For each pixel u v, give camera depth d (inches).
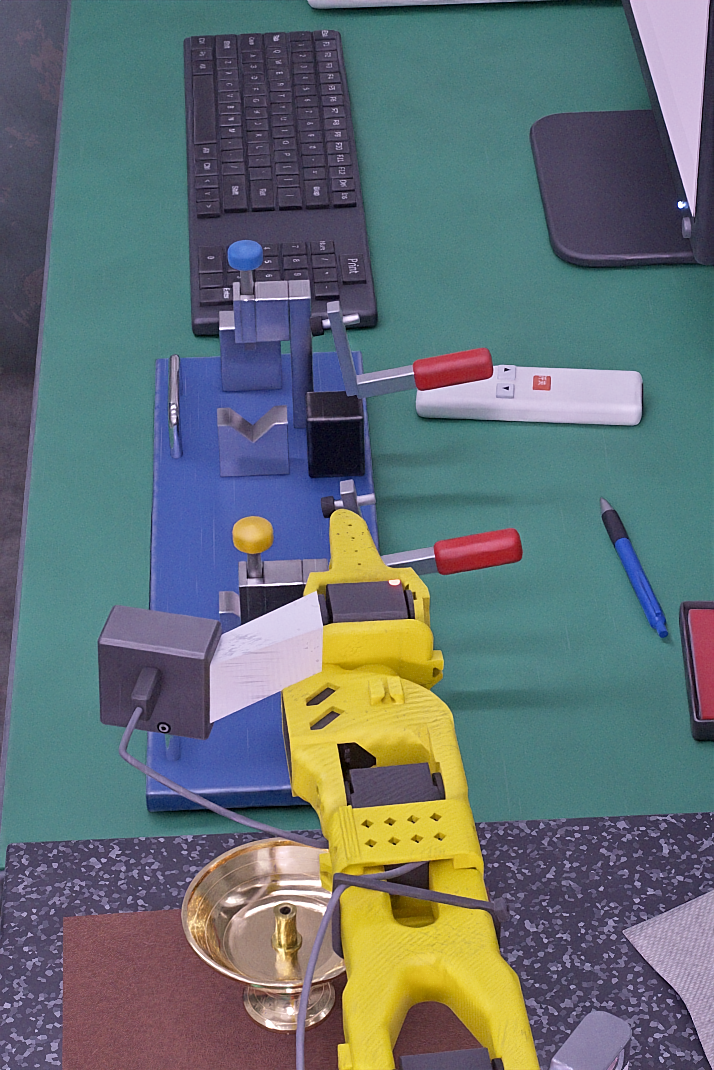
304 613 39.74
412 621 40.08
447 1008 49.17
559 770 59.10
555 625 63.14
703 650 61.46
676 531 65.99
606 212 77.37
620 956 50.28
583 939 50.65
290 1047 48.48
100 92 84.86
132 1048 48.52
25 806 58.46
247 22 88.62
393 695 39.32
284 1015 48.68
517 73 85.42
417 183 79.91
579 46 86.84
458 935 36.09
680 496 67.14
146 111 83.80
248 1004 49.08
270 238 76.29
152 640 38.53
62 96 84.94
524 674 61.73
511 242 77.11
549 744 59.79
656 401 70.52
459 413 69.74
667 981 49.52
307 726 39.06
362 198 79.26
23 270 122.80
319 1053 48.35
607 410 69.28
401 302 74.63
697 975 49.67
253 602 57.20
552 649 62.44
